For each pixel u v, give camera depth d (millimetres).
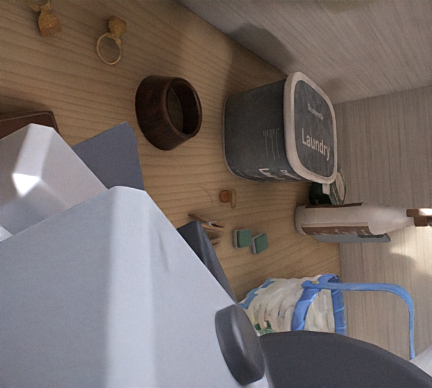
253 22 593
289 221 774
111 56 416
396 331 962
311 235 862
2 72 318
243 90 652
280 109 532
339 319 622
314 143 586
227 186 591
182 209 498
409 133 958
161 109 429
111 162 66
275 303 540
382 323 979
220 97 591
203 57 560
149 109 433
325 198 848
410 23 617
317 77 847
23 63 333
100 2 408
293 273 773
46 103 349
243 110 568
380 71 826
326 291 619
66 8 373
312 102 590
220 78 595
